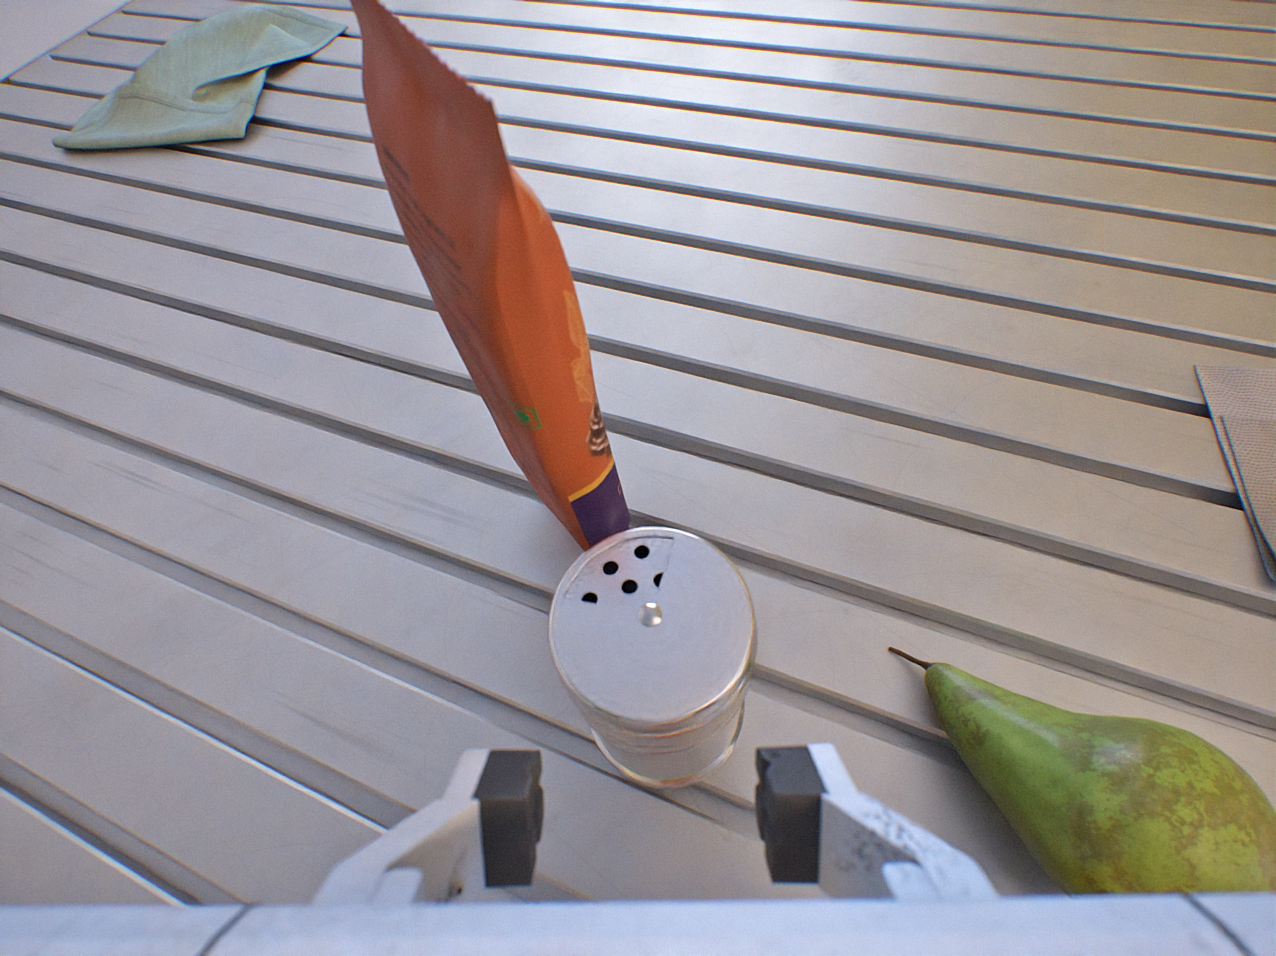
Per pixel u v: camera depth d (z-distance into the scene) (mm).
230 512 307
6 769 263
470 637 263
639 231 397
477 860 112
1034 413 296
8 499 340
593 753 246
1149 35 458
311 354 360
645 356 344
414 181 137
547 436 173
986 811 214
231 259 428
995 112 425
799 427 304
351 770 239
